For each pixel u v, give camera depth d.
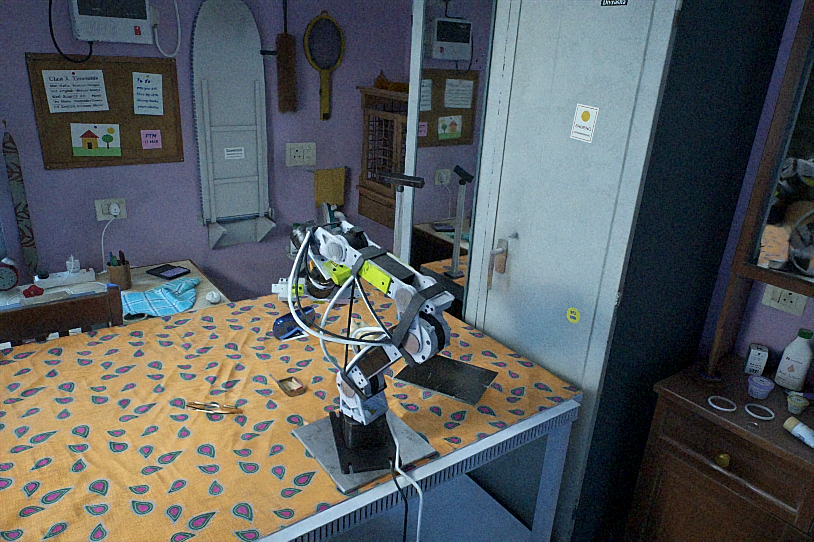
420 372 1.582
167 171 2.488
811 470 1.364
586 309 1.620
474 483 1.982
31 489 1.108
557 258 1.673
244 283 2.878
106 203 2.379
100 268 2.455
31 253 2.252
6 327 1.620
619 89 1.423
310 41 2.675
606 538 2.089
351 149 2.990
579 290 1.629
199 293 2.241
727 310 1.736
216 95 2.456
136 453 1.219
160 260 2.595
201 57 2.372
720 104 1.532
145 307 2.095
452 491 1.939
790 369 1.657
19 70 2.075
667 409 1.661
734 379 1.710
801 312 1.694
